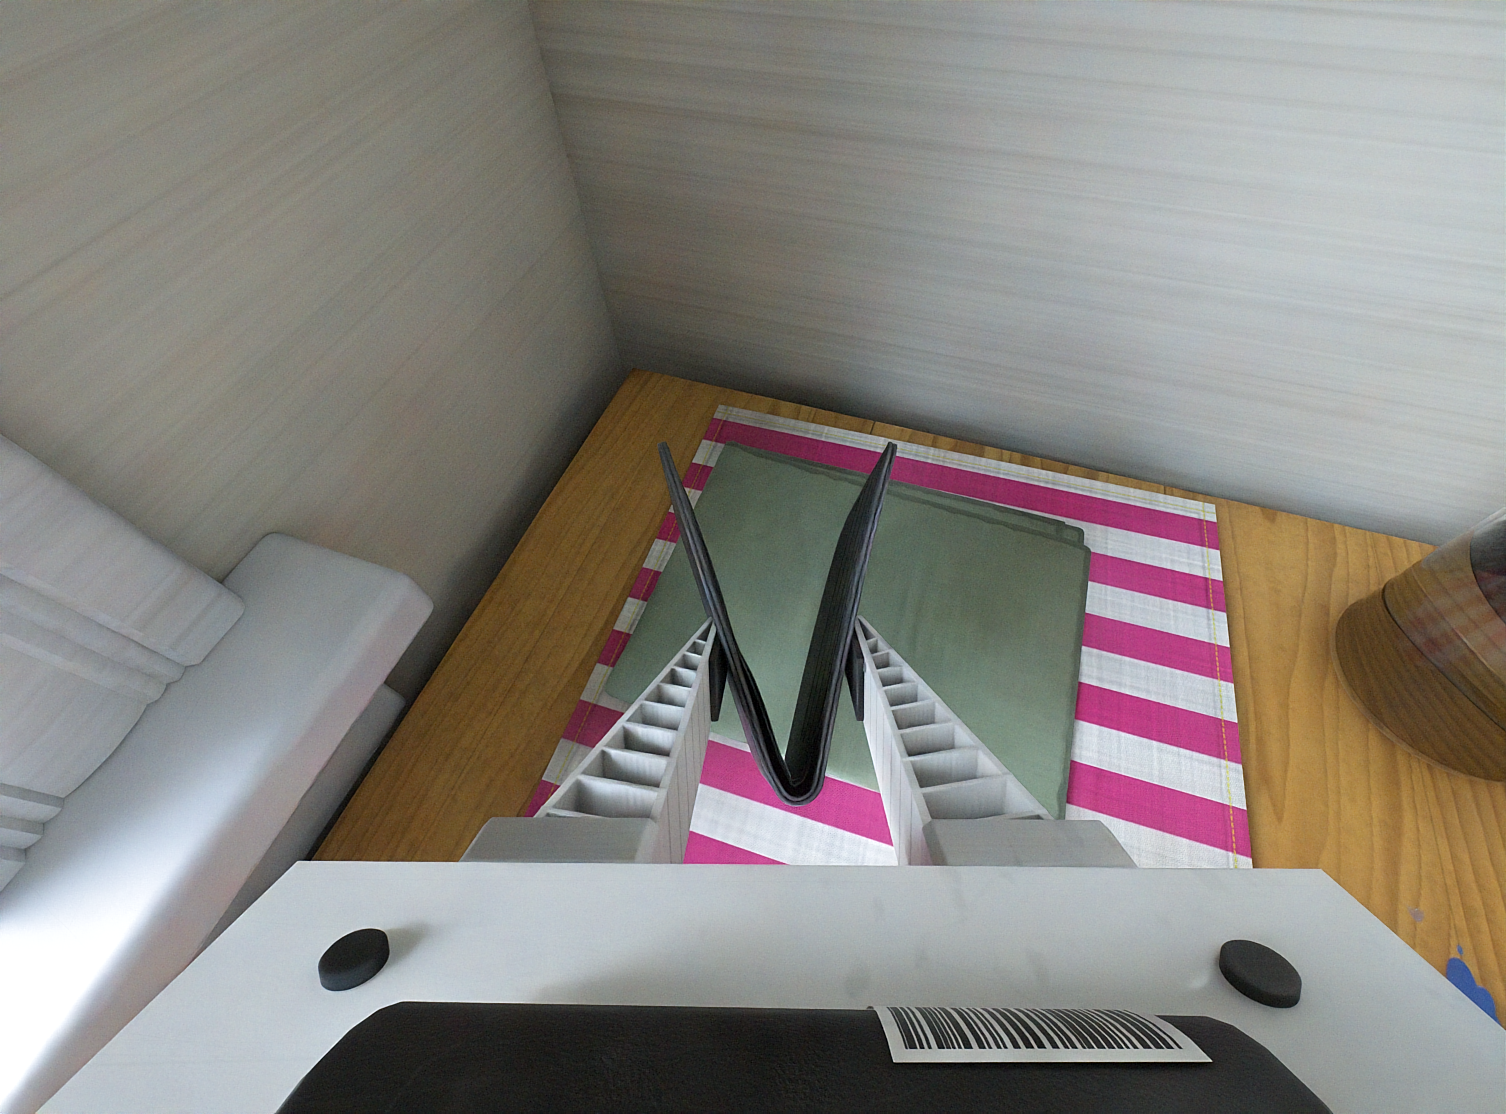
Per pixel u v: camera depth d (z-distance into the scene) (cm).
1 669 17.6
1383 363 31.8
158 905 18.3
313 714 21.6
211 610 22.3
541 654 33.8
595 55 32.7
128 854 19.0
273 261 23.4
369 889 7.5
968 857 8.6
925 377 41.9
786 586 34.6
